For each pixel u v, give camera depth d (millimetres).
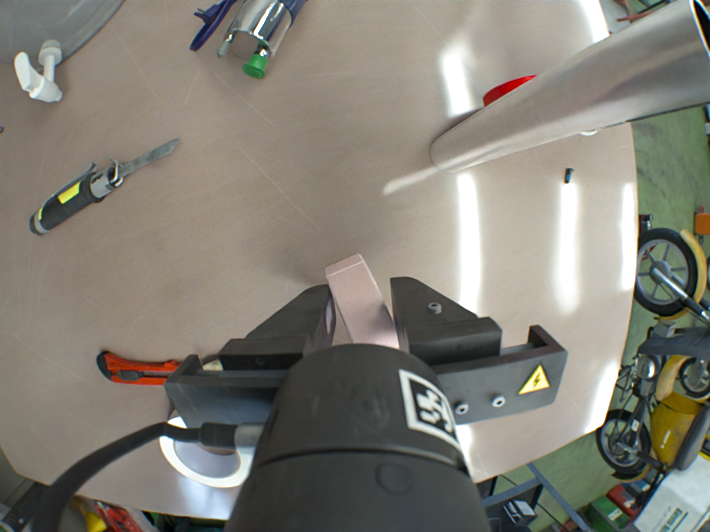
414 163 276
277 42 204
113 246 243
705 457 1199
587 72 85
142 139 232
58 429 256
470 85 271
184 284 261
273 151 256
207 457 284
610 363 373
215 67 232
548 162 298
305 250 274
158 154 221
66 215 209
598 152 308
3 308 220
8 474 378
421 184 280
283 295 278
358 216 276
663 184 1298
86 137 218
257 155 254
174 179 245
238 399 89
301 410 58
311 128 257
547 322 331
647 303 1146
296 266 275
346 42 247
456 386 85
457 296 304
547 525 1721
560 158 300
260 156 254
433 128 273
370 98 260
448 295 303
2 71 164
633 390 1181
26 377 238
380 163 271
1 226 206
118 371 250
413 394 63
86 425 263
